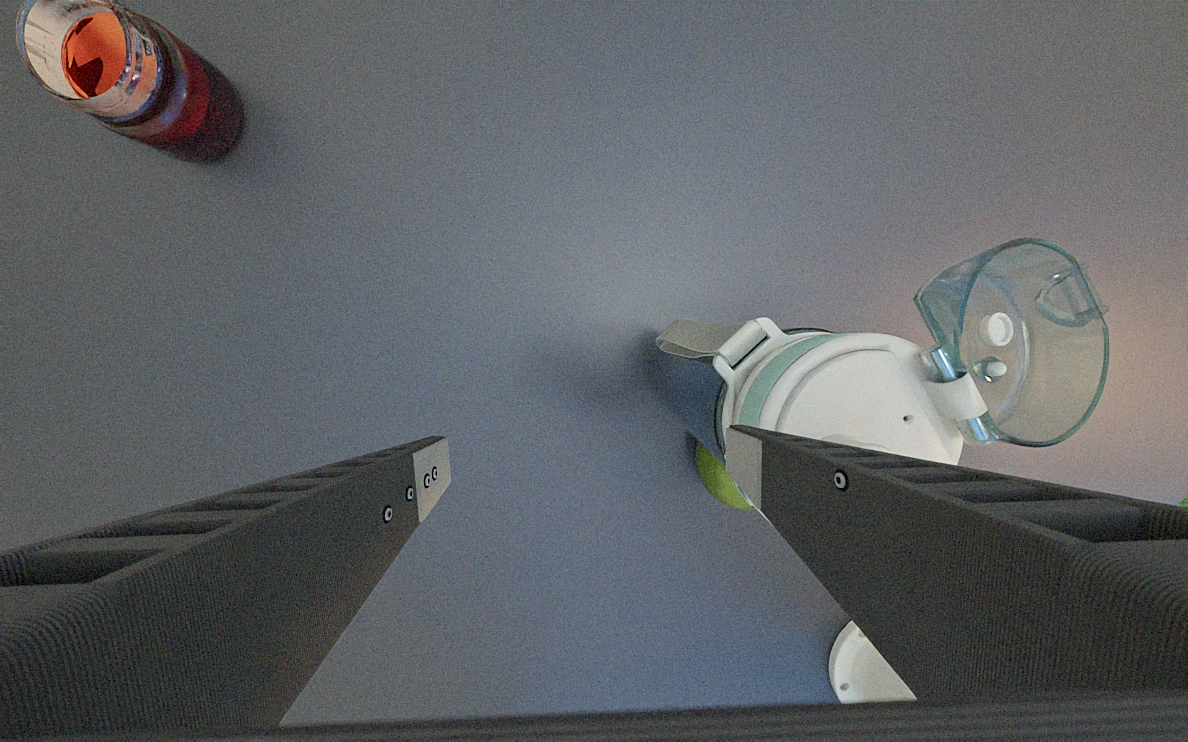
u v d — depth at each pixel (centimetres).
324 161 32.2
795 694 38.8
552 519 36.3
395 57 31.3
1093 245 33.8
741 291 33.9
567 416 35.1
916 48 31.7
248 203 32.6
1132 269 34.1
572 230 33.1
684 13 31.2
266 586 5.0
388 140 32.1
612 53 31.5
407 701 38.4
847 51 31.7
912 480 6.0
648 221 33.1
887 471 6.2
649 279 33.7
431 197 32.7
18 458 35.0
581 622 37.6
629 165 32.6
